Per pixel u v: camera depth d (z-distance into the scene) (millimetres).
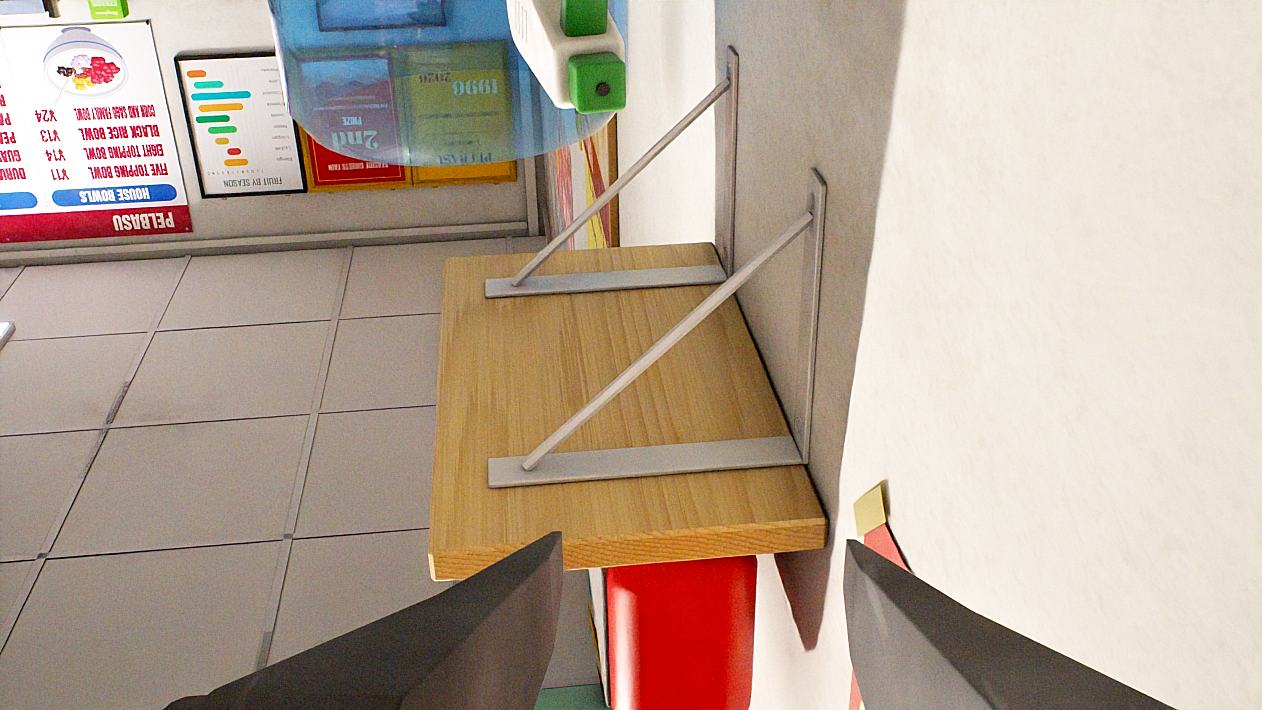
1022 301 326
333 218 4784
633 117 1288
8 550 3194
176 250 4778
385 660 146
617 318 724
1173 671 261
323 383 3910
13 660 2837
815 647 602
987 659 148
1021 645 154
